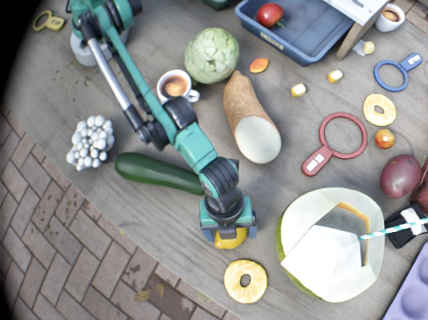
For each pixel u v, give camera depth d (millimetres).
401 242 700
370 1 654
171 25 611
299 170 669
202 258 554
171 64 598
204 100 616
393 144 738
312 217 511
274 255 611
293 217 515
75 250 1003
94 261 1039
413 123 807
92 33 292
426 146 806
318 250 468
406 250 723
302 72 720
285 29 725
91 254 1038
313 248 470
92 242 1052
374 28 832
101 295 1020
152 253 515
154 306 1121
